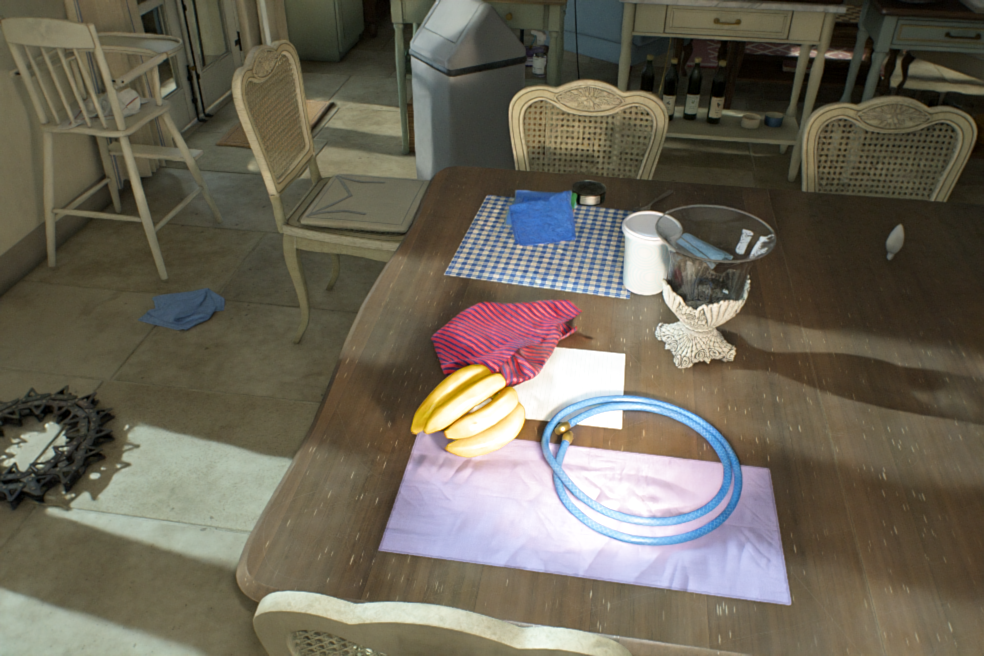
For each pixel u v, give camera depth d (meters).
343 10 5.225
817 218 2.015
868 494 1.276
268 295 3.094
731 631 1.077
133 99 3.074
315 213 2.591
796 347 1.584
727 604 1.110
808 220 2.006
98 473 2.341
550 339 1.580
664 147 4.254
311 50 5.310
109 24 3.372
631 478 1.297
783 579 1.143
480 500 1.257
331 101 4.722
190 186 3.839
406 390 1.469
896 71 5.273
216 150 4.174
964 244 1.916
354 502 1.253
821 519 1.233
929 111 2.158
